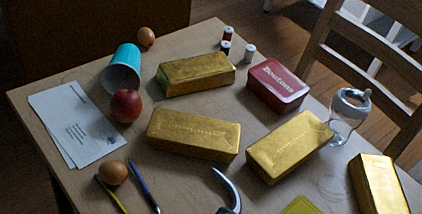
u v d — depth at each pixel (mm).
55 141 785
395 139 1089
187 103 910
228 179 764
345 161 856
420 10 970
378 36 1077
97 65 955
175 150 793
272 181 759
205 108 907
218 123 821
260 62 1053
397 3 1011
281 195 773
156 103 896
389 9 1032
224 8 2605
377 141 1960
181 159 799
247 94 960
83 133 806
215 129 810
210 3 2623
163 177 763
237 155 826
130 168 757
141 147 805
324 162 846
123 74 943
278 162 771
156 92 921
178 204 728
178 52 1034
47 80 898
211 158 794
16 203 1479
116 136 812
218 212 703
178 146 779
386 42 1061
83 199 709
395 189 768
